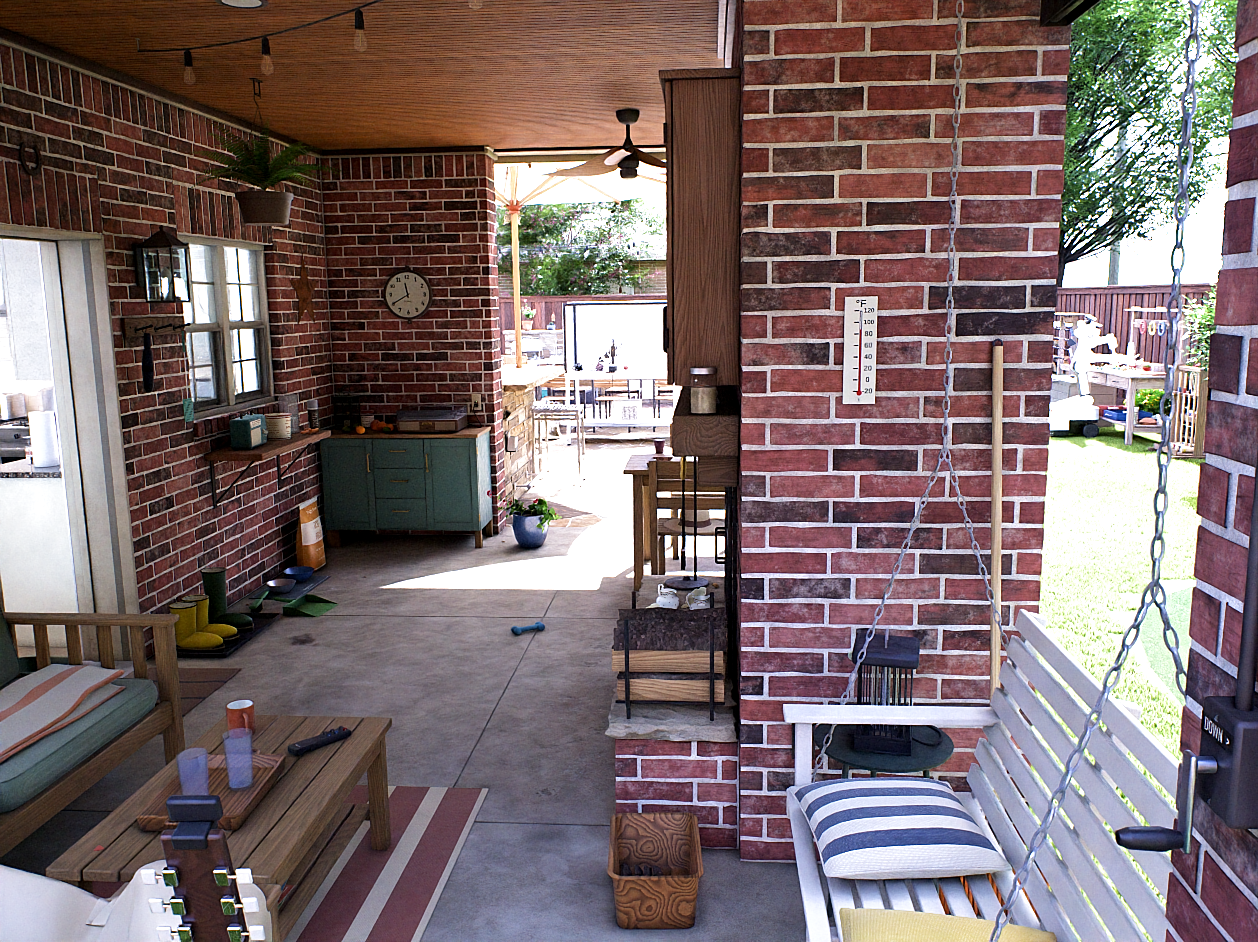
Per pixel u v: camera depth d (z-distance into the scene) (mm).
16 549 5237
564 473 10432
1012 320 2853
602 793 3645
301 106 5692
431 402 7578
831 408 2938
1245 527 1136
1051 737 2191
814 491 2979
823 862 2214
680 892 2821
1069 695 2176
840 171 2828
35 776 3064
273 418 6164
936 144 2793
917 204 2824
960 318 2863
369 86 5194
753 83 2805
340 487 7290
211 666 4988
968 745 3068
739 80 3030
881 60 2769
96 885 3102
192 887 1203
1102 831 1886
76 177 4532
